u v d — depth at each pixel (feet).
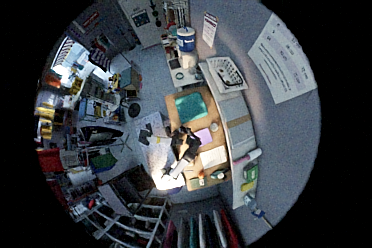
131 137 6.135
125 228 1.491
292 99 0.343
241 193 1.084
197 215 3.209
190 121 3.037
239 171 1.202
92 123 7.186
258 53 0.601
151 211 3.467
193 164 2.640
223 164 2.643
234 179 1.191
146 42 6.297
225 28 0.862
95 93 2.491
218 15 0.720
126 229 1.472
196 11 1.117
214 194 4.636
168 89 6.243
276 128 0.690
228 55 1.299
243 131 1.278
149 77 6.670
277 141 0.668
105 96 3.249
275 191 0.440
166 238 1.170
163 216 3.168
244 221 0.891
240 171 1.198
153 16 3.529
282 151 0.545
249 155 1.117
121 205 2.124
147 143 1.689
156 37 6.026
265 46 0.417
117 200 2.184
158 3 2.294
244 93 1.330
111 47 6.739
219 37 1.202
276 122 0.683
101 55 3.745
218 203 3.726
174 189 4.260
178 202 4.892
